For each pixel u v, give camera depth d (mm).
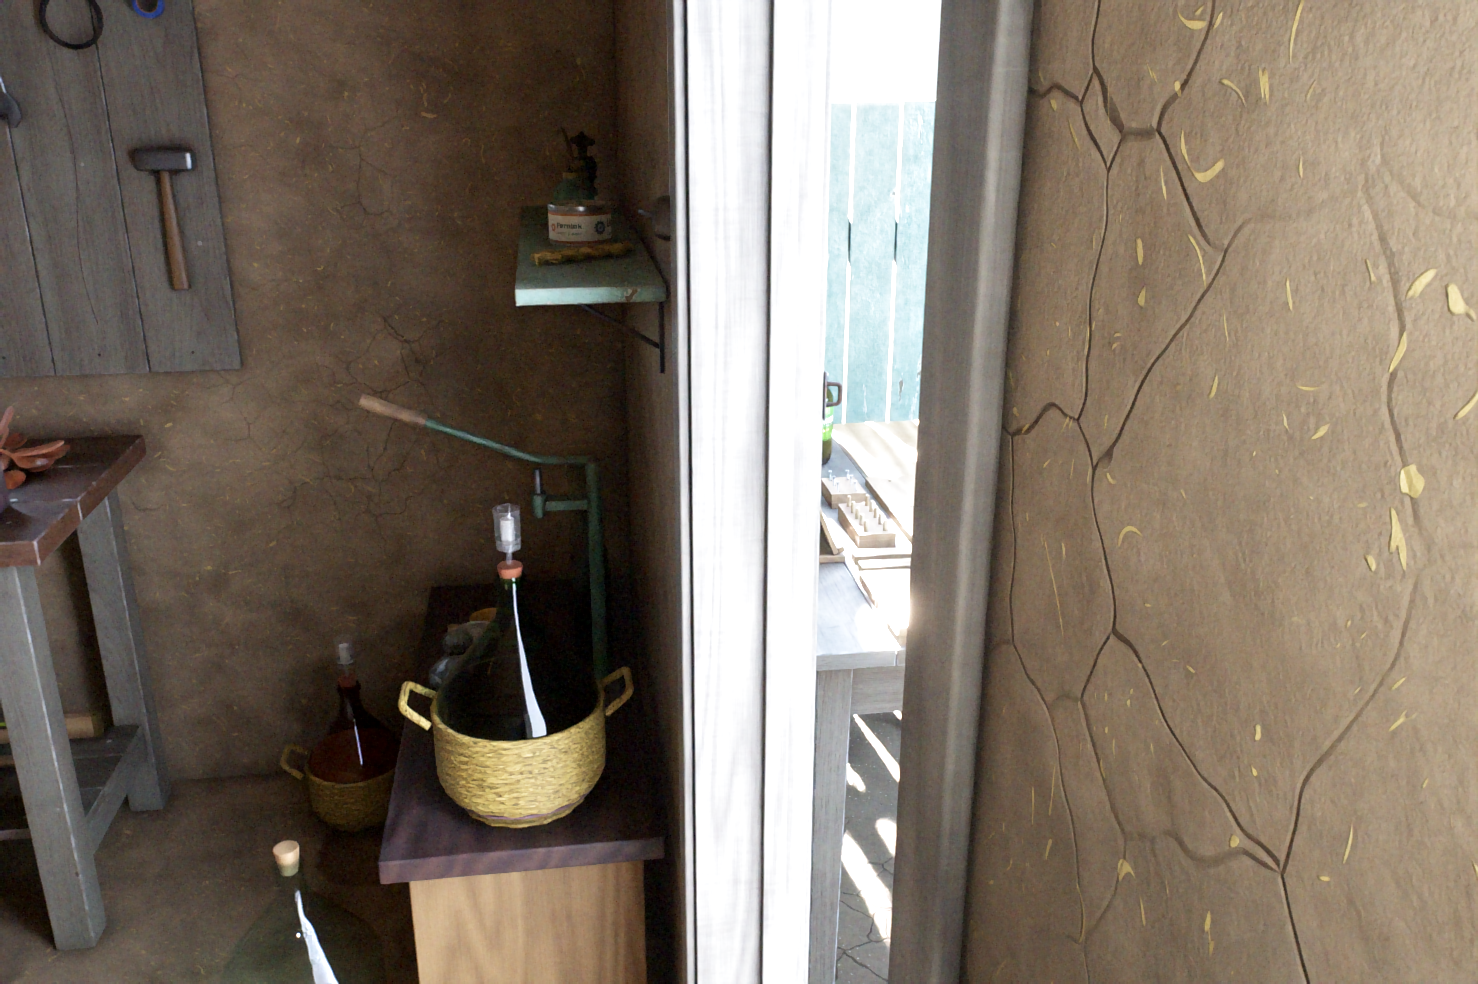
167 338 2527
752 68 1330
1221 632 309
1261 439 287
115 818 2737
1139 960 364
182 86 2376
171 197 2406
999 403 442
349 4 2392
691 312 1410
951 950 523
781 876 1677
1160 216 329
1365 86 245
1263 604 290
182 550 2702
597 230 1977
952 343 457
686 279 1405
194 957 2317
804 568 1540
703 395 1445
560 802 1905
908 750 544
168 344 2532
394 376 2646
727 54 1322
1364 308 249
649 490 2173
